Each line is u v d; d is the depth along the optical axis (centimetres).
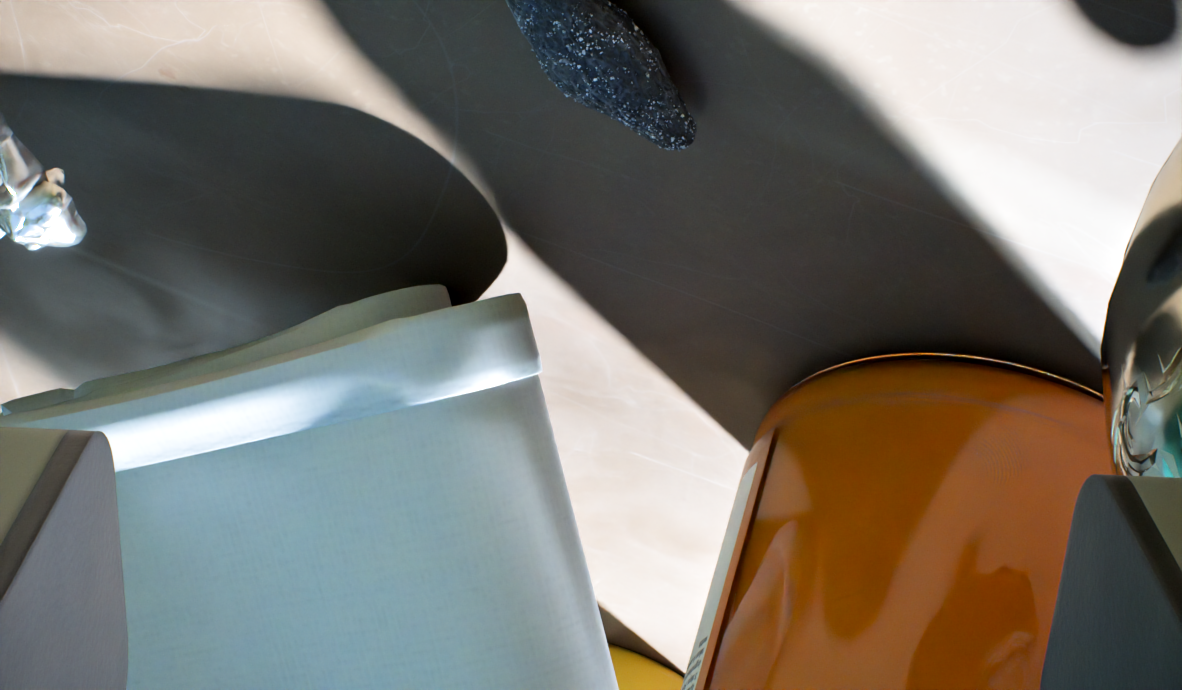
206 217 29.0
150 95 26.6
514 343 26.1
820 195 24.0
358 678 26.7
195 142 27.3
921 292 25.1
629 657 38.4
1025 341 25.4
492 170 25.7
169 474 27.5
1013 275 24.2
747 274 26.0
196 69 25.7
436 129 25.3
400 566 26.0
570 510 26.7
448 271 28.2
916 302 25.4
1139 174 21.9
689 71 22.7
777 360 27.6
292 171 27.2
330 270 29.2
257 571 27.3
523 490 25.8
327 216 27.9
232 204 28.4
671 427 30.3
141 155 28.0
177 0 24.5
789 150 23.4
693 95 23.1
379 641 26.4
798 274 25.6
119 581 11.2
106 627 10.9
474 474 25.6
